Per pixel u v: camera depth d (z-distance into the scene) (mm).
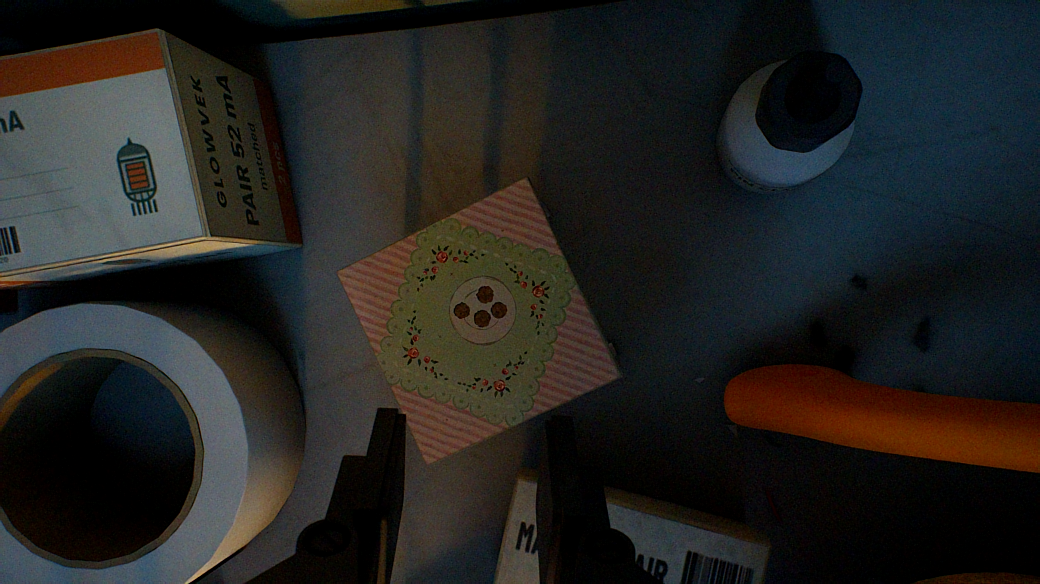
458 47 343
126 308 313
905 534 324
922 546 324
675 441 335
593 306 338
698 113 330
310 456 358
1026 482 318
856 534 327
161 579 315
